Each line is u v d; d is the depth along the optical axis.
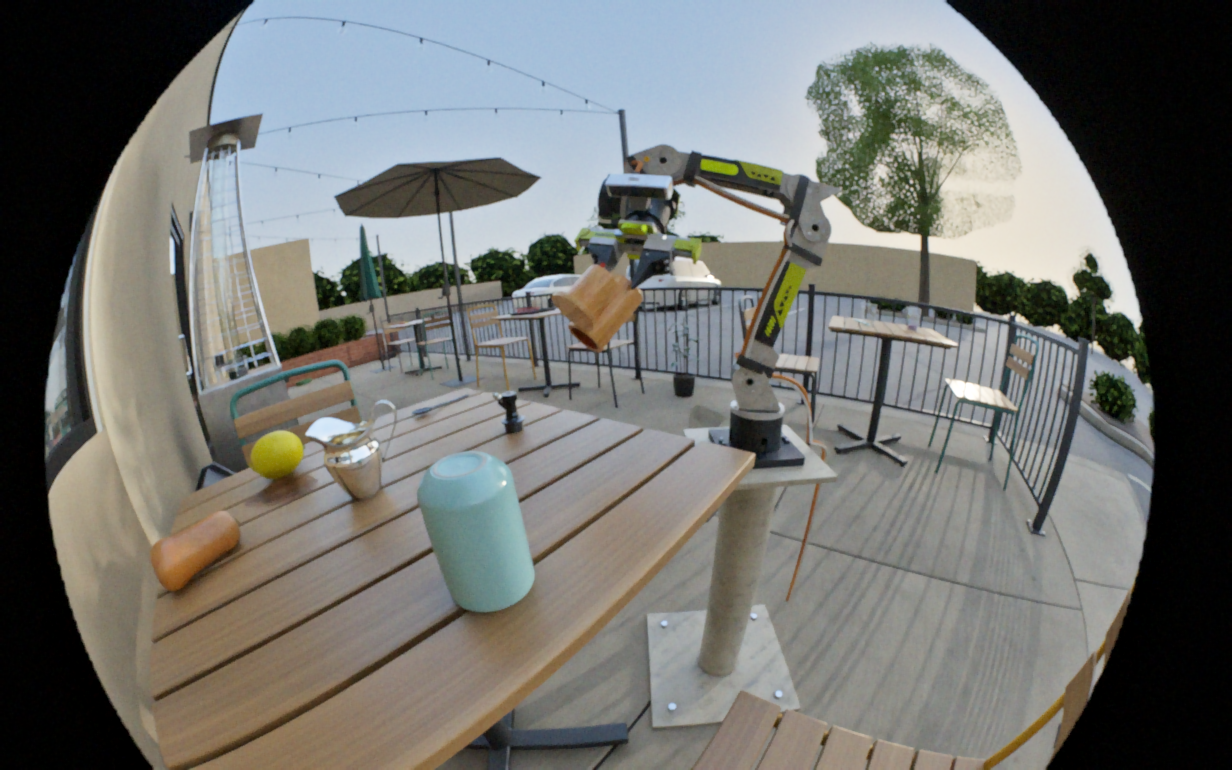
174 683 0.124
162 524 0.670
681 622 1.034
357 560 0.301
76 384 0.245
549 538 0.328
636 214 0.494
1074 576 0.629
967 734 0.446
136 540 0.447
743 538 0.665
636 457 0.465
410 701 0.177
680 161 0.464
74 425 0.252
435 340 4.656
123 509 0.417
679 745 0.691
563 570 0.288
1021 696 0.423
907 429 2.144
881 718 0.616
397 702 0.175
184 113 0.655
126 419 0.547
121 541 0.359
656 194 0.446
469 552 0.227
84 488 0.227
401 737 0.154
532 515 0.363
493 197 4.140
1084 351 0.624
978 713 0.480
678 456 0.473
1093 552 0.632
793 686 0.773
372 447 0.395
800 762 0.301
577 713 0.795
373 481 0.404
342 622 0.231
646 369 3.595
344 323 6.862
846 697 0.707
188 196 1.696
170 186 0.958
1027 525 1.025
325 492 0.424
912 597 0.940
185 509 0.375
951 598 0.875
